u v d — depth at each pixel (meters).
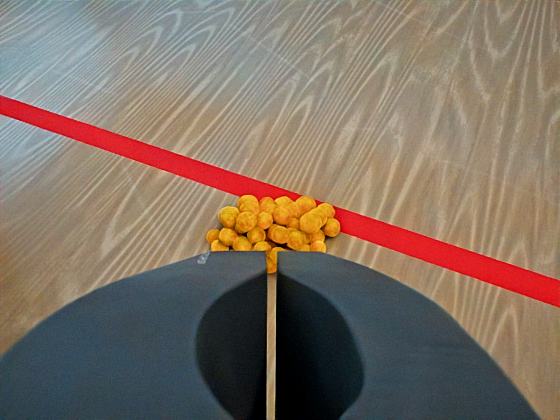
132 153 0.271
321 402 0.083
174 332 0.063
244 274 0.091
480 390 0.052
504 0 0.365
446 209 0.240
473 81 0.304
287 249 0.218
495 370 0.056
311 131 0.279
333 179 0.255
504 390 0.052
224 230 0.217
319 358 0.082
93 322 0.066
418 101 0.293
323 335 0.079
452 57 0.321
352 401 0.064
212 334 0.075
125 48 0.338
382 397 0.051
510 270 0.217
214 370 0.077
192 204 0.247
